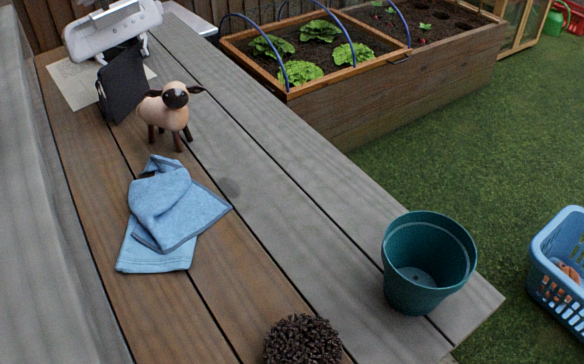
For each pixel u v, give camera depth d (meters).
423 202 1.751
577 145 2.031
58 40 1.507
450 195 1.779
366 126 1.937
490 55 2.246
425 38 2.010
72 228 0.592
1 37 0.348
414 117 2.152
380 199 0.629
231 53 1.778
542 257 1.237
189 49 1.001
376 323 0.483
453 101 2.314
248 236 0.582
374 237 0.577
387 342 0.465
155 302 0.505
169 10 1.566
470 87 2.331
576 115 2.238
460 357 1.256
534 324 1.321
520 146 2.022
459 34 1.976
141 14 0.739
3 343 0.137
